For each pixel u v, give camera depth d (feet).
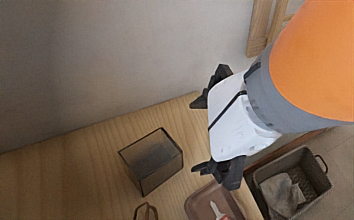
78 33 1.557
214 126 1.125
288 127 0.830
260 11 2.138
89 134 1.994
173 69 2.123
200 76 2.363
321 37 0.607
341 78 0.584
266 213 4.159
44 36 1.503
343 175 5.452
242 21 2.187
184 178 1.922
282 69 0.723
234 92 1.056
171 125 2.163
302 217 4.723
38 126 1.871
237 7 2.053
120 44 1.724
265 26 2.301
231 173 1.083
